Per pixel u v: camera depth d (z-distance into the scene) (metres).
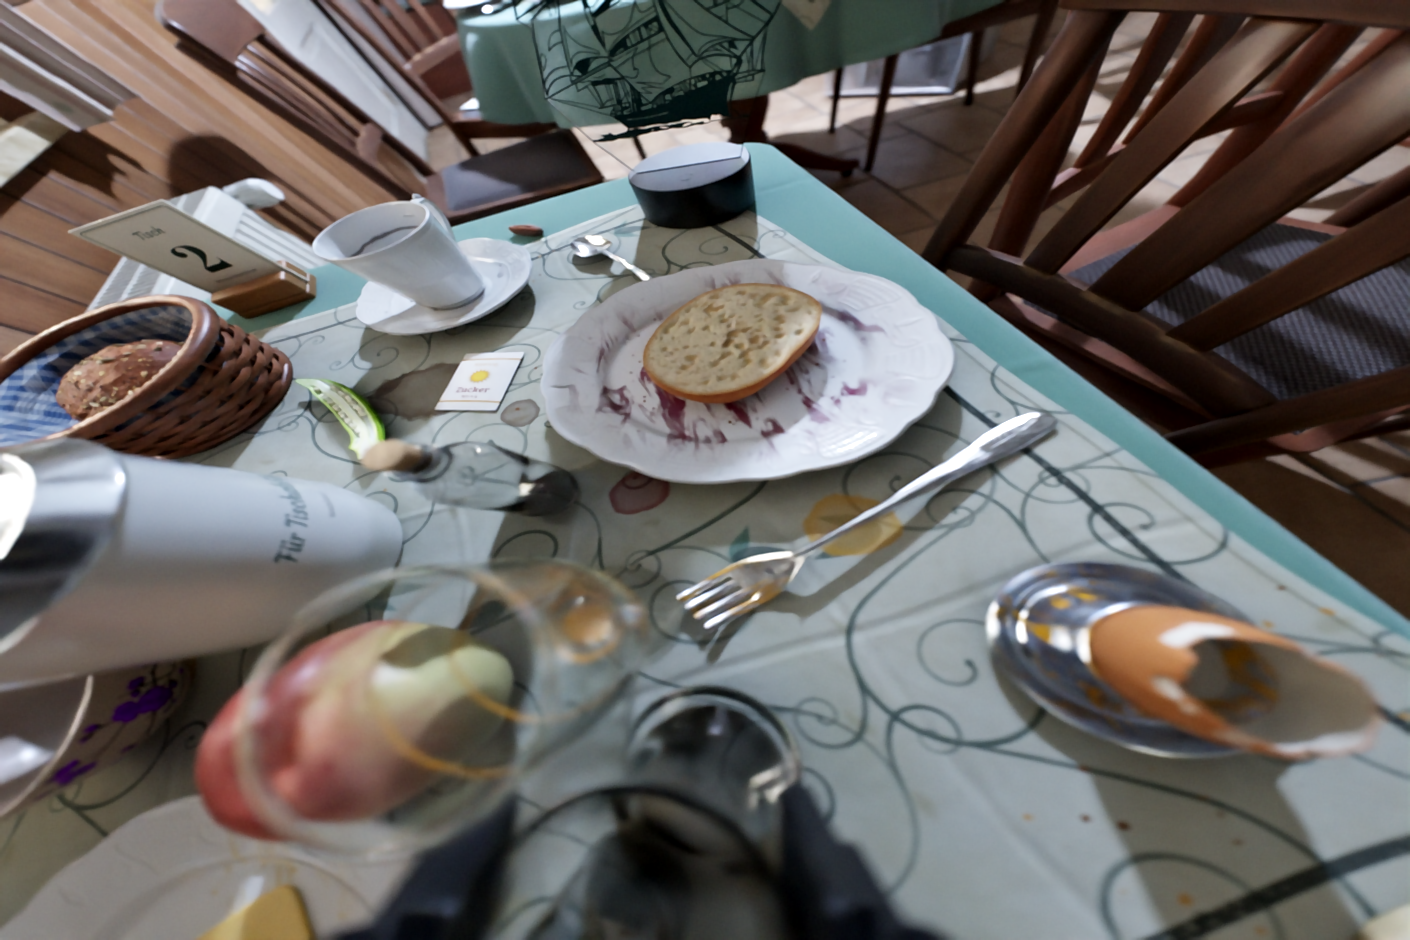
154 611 0.134
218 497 0.157
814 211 0.313
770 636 0.173
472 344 0.307
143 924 0.157
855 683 0.159
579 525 0.215
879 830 0.137
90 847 0.180
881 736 0.150
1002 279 0.422
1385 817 0.119
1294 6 0.208
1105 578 0.160
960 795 0.138
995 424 0.201
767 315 0.228
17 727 0.194
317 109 0.865
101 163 0.678
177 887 0.161
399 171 1.810
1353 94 0.213
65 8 0.769
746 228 0.316
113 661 0.137
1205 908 0.117
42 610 0.111
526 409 0.264
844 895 0.071
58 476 0.130
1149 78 0.378
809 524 0.193
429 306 0.318
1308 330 0.453
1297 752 0.095
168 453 0.292
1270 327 0.462
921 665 0.158
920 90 1.650
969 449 0.192
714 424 0.224
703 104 0.264
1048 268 0.384
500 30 0.794
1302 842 0.120
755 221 0.319
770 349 0.216
